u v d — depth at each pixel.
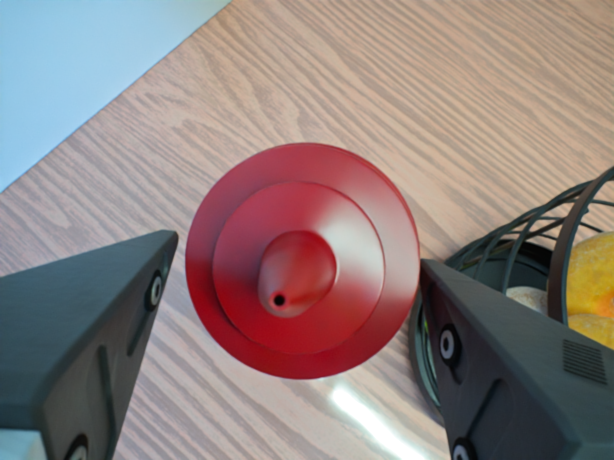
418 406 0.302
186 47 0.360
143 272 0.078
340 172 0.088
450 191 0.350
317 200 0.079
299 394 0.296
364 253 0.079
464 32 0.395
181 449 0.279
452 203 0.347
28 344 0.052
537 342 0.071
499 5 0.408
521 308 0.085
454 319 0.084
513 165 0.362
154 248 0.089
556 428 0.053
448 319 0.089
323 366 0.089
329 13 0.385
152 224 0.317
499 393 0.067
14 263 0.299
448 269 0.102
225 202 0.089
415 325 0.297
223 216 0.089
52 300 0.063
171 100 0.346
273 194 0.079
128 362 0.074
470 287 0.092
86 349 0.055
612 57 0.405
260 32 0.372
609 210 0.360
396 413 0.299
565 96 0.387
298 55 0.370
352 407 0.297
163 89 0.348
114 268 0.077
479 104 0.375
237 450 0.282
